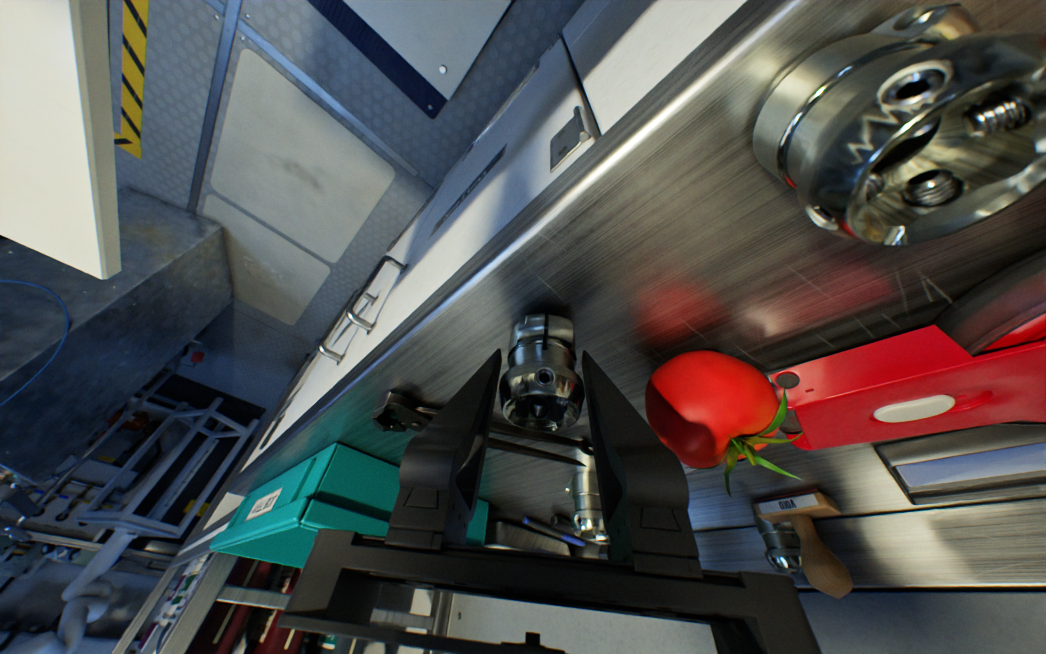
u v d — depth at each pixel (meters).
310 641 0.667
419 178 1.051
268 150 1.031
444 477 0.112
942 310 0.153
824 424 0.171
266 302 1.538
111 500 2.098
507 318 0.184
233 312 1.616
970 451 0.210
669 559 0.096
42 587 2.007
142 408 2.427
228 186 1.132
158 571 2.320
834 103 0.081
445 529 0.108
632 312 0.172
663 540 0.099
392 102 0.906
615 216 0.136
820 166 0.077
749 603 0.089
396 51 0.823
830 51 0.089
